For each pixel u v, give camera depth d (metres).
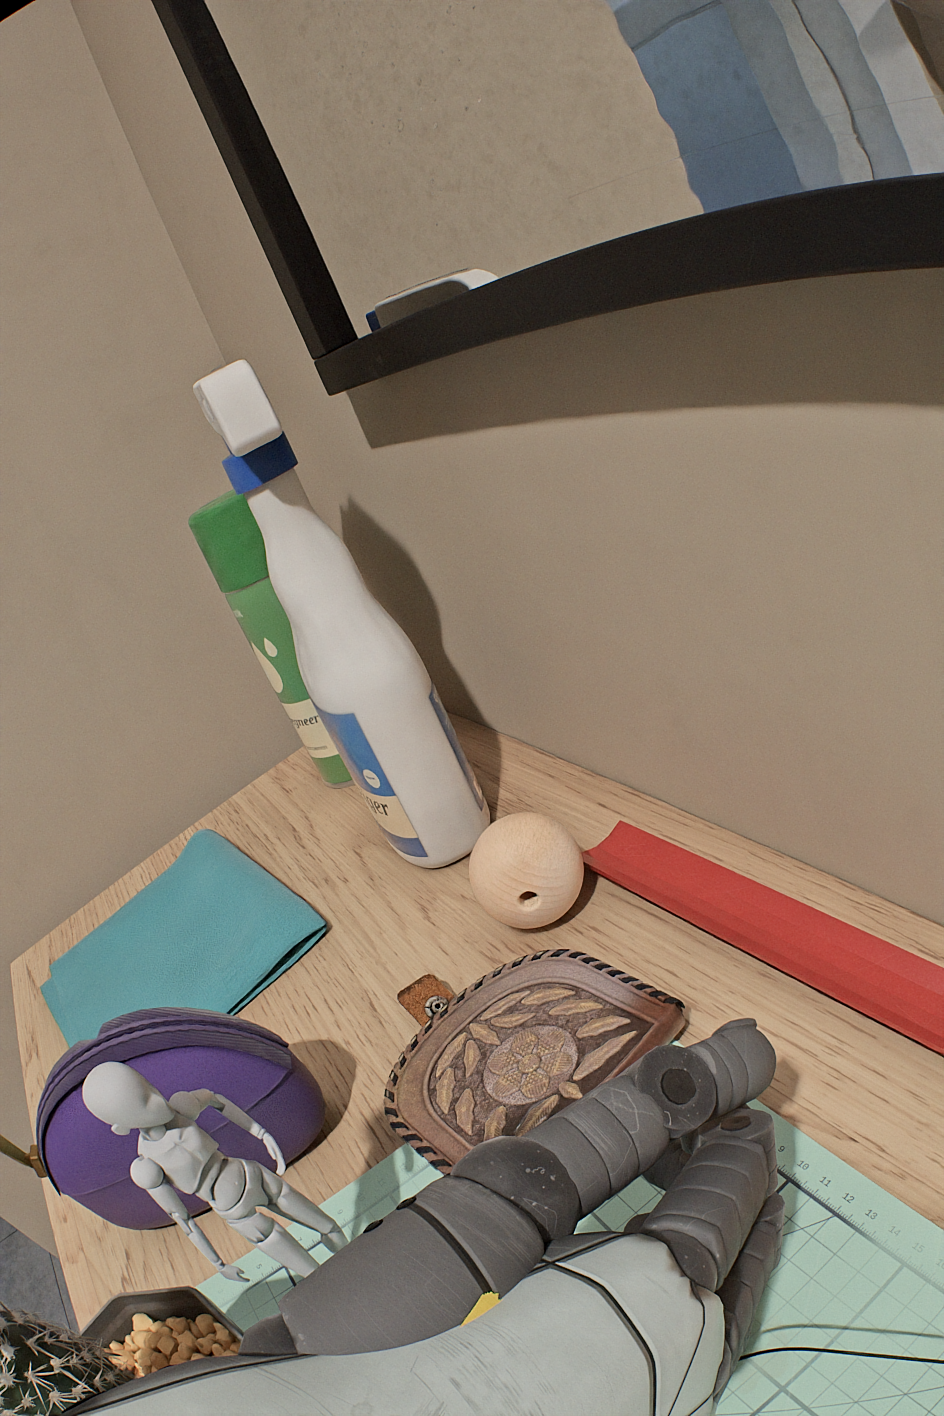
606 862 0.372
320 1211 0.215
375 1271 0.095
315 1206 0.214
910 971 0.260
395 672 0.368
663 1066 0.136
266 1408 0.072
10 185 0.369
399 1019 0.345
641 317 0.225
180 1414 0.069
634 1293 0.097
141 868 0.554
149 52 0.303
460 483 0.376
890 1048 0.243
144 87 0.336
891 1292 0.173
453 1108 0.278
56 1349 0.122
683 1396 0.093
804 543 0.233
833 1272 0.186
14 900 0.538
